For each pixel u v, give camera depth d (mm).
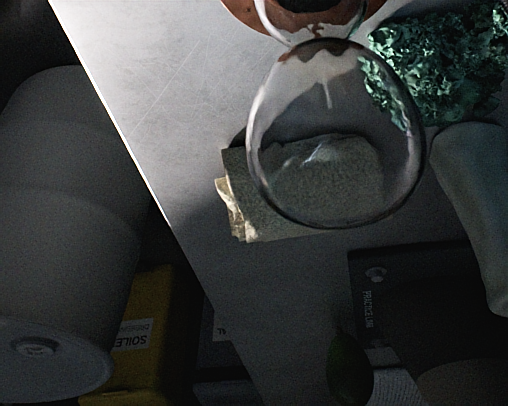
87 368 1030
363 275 459
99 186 1158
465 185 314
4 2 1304
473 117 338
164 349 1922
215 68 301
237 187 321
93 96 1331
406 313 459
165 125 332
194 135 339
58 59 1433
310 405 723
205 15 276
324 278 477
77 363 1011
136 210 1241
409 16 282
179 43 288
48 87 1333
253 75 306
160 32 282
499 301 266
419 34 279
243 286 481
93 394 1815
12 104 1333
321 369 632
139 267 2144
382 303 482
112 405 1822
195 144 345
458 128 336
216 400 1830
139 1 268
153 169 361
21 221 1016
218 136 341
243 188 320
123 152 1275
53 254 996
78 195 1105
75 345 955
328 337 568
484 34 267
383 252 441
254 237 327
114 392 1792
